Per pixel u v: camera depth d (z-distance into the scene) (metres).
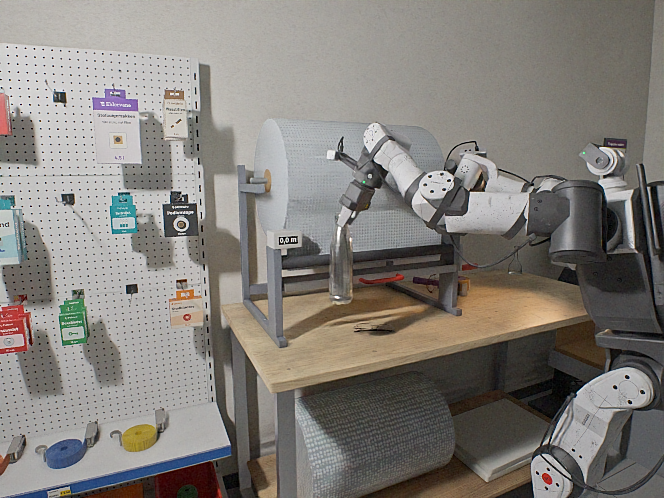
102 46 1.378
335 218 1.182
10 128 1.165
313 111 1.724
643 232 0.807
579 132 2.420
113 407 1.516
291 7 1.622
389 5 1.794
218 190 1.612
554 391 2.507
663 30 2.537
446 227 0.911
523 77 2.175
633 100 2.599
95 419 1.495
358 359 1.169
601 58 2.414
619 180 0.922
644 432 1.873
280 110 1.666
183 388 1.615
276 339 1.265
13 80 1.248
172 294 1.547
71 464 1.268
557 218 0.789
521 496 1.743
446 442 1.547
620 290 0.850
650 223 0.771
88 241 1.405
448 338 1.316
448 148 2.037
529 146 2.264
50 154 1.320
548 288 1.893
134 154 1.293
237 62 1.570
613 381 0.895
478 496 1.547
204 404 1.644
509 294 1.802
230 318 1.515
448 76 1.976
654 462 1.839
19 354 1.364
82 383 1.460
